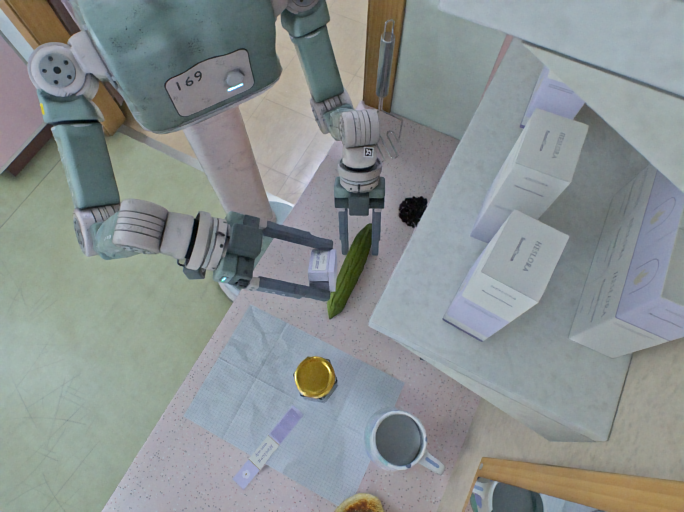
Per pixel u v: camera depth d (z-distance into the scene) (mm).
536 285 254
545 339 355
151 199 1855
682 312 254
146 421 1537
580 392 340
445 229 391
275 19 696
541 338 355
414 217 850
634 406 316
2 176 1904
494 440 575
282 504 687
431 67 808
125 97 749
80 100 622
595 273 360
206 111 755
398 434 712
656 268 269
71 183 639
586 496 299
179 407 740
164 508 687
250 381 753
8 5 1376
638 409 310
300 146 1942
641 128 100
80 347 1633
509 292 260
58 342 1640
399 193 883
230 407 738
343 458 708
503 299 272
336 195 730
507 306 277
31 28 1460
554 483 348
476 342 355
